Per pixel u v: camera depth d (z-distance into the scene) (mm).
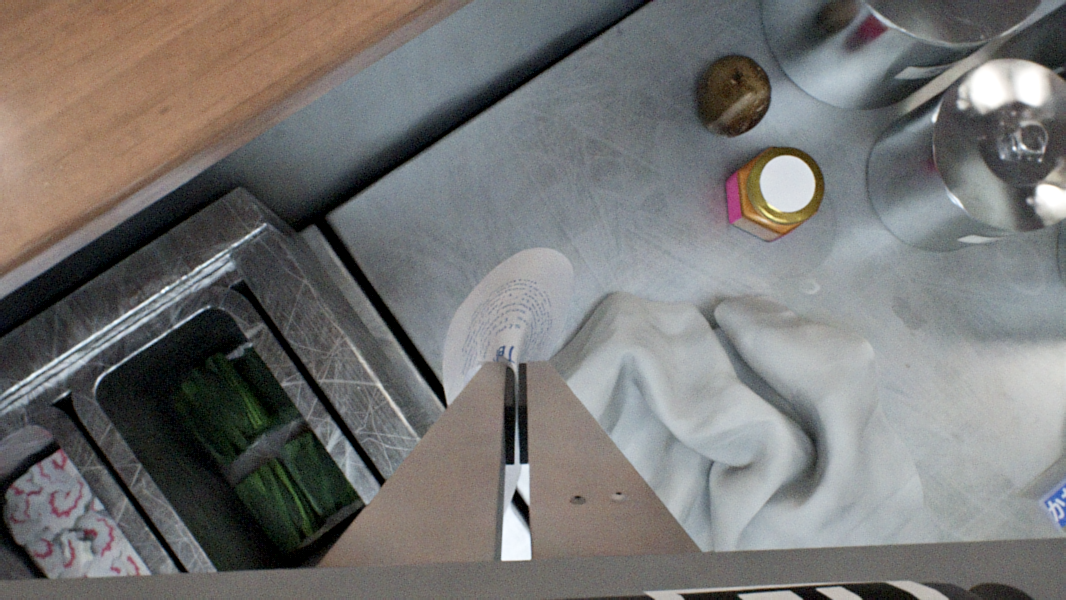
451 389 271
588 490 140
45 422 461
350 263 750
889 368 686
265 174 527
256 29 397
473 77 613
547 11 588
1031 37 660
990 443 692
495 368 210
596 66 675
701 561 92
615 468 149
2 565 497
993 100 593
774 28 673
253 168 507
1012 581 88
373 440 472
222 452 541
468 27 523
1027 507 691
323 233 664
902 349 689
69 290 495
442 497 137
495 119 662
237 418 520
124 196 387
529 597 85
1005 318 702
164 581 88
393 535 125
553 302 276
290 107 412
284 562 556
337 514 570
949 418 689
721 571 90
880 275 691
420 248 647
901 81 631
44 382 466
